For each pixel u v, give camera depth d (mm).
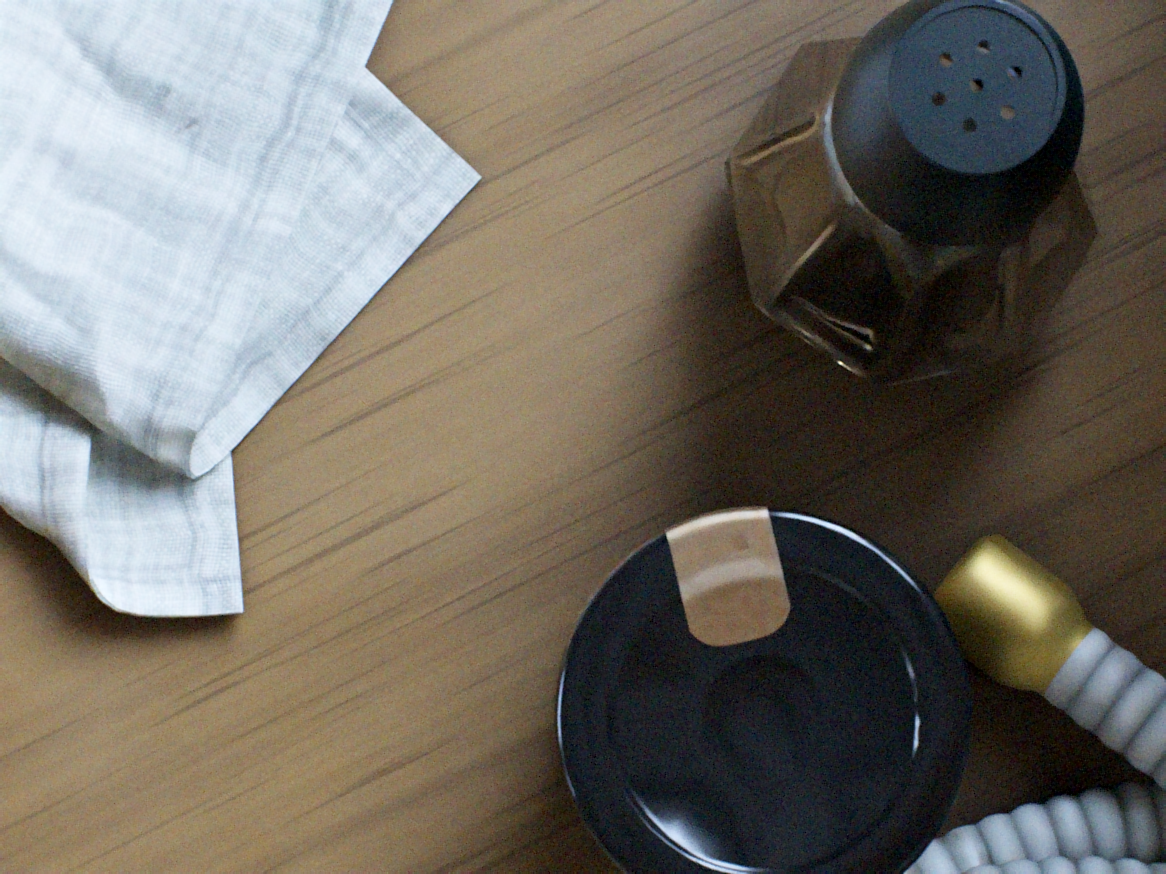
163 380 415
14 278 413
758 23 434
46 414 422
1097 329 430
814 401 429
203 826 424
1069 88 329
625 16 434
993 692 425
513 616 427
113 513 426
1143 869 399
